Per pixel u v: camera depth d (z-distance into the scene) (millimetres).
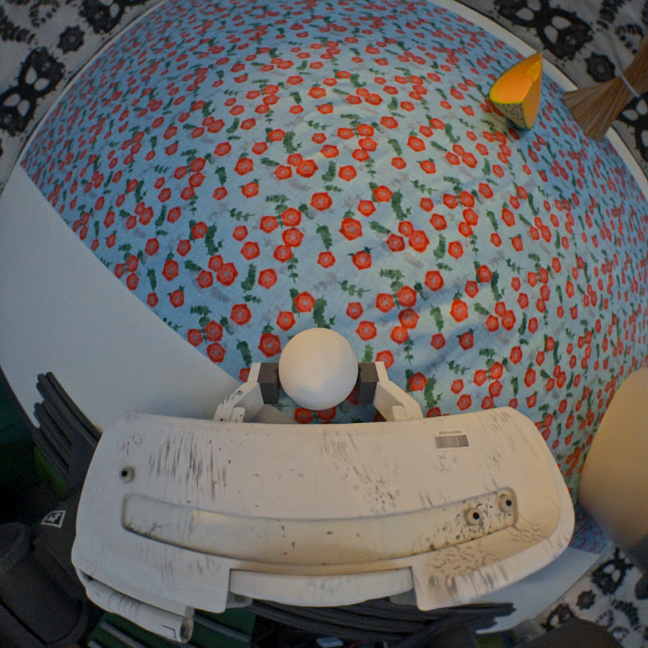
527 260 161
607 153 149
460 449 83
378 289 164
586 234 158
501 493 67
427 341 166
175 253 165
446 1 140
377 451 86
